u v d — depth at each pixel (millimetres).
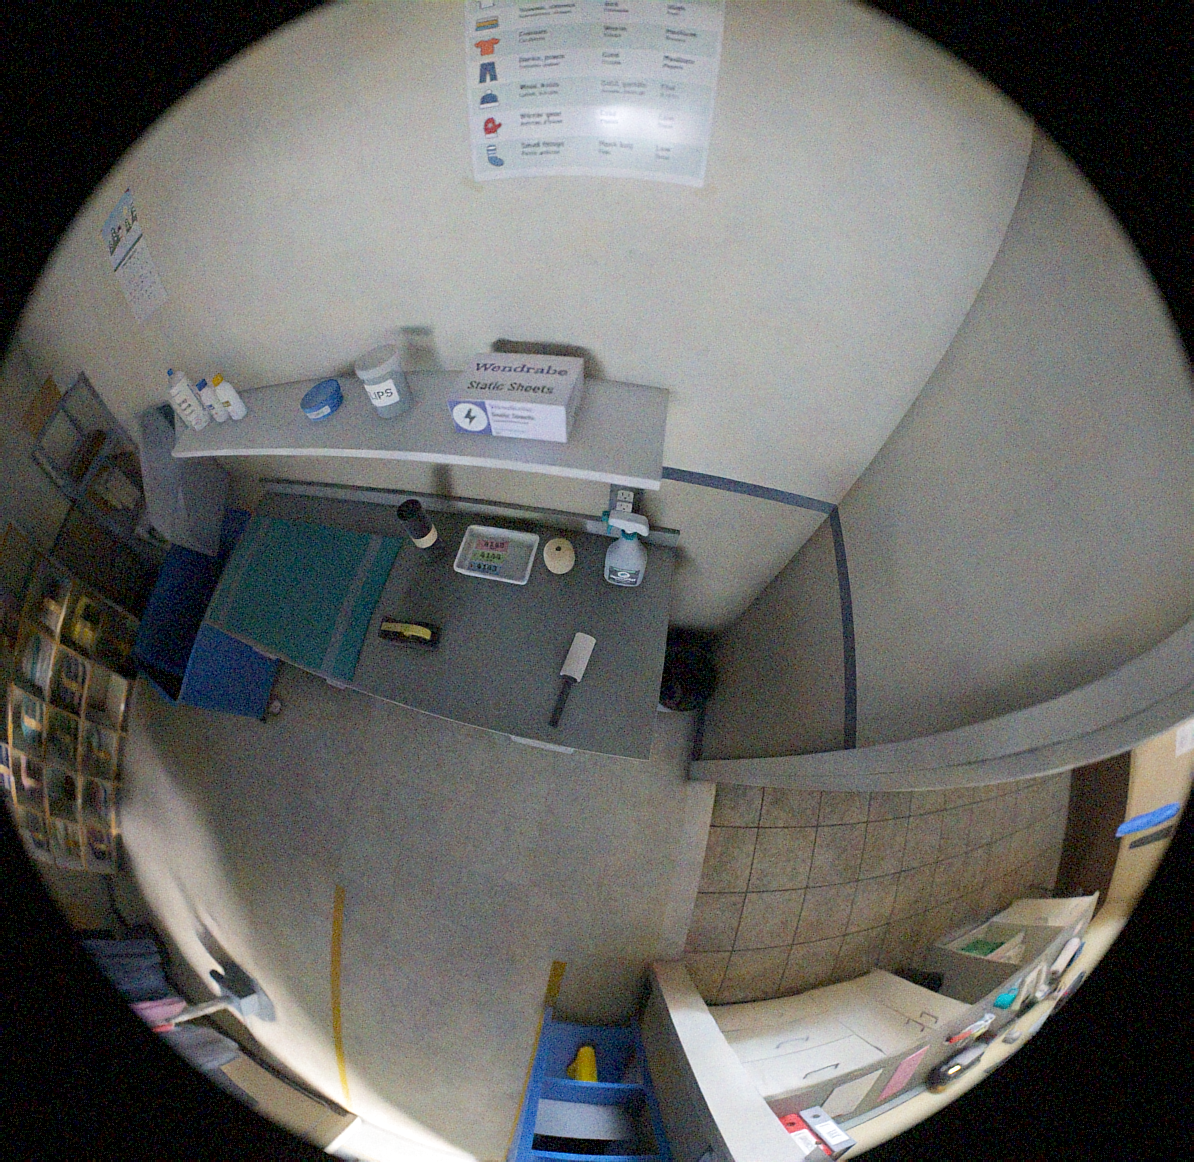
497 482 949
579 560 1014
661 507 927
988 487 325
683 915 1259
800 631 879
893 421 539
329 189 290
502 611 948
